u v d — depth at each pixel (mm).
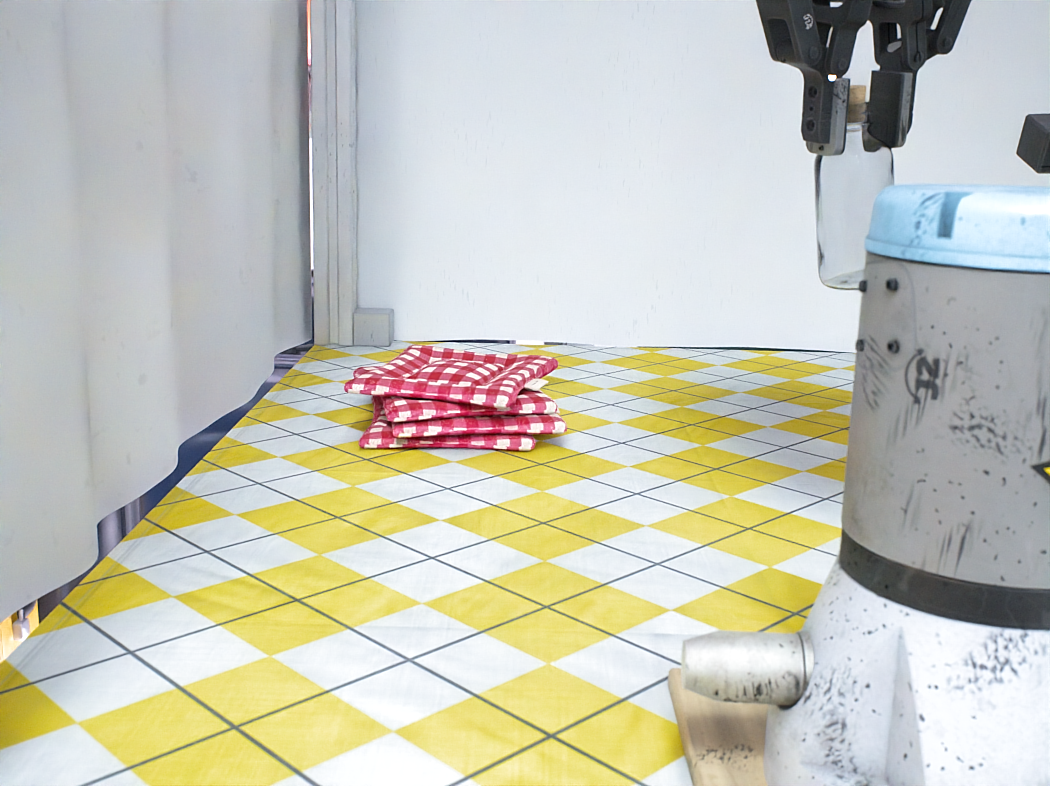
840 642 369
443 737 442
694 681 386
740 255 1246
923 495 342
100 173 649
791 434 903
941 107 1209
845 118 560
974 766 336
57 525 569
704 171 1218
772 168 1226
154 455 733
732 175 1224
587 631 539
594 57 1193
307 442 844
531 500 726
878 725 360
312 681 483
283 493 727
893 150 1207
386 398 843
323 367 1103
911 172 1217
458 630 536
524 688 482
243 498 715
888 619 355
